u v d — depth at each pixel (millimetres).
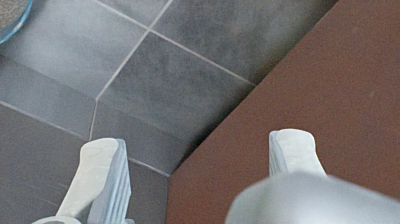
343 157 699
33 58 1053
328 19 855
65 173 977
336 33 822
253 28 1007
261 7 980
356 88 733
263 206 51
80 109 1072
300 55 879
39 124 1008
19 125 983
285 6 979
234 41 1025
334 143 725
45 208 916
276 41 1024
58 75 1077
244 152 900
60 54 1046
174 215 1012
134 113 1134
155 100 1113
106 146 195
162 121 1147
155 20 999
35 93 1036
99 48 1037
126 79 1081
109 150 194
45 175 952
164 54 1044
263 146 861
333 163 710
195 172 1012
